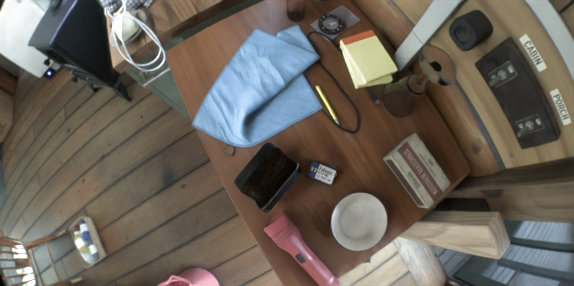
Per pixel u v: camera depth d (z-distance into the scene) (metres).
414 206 0.380
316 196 0.380
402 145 0.366
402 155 0.362
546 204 0.199
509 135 0.263
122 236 1.134
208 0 0.461
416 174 0.356
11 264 0.868
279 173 0.375
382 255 1.178
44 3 0.791
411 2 0.314
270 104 0.409
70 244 1.078
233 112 0.403
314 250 0.361
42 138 1.229
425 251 1.182
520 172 0.275
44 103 1.295
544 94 0.175
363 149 0.399
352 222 0.367
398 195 0.384
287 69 0.408
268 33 0.443
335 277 0.337
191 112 0.403
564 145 0.167
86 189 1.178
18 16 0.575
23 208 1.074
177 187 1.219
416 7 0.311
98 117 1.287
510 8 0.169
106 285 1.045
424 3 0.292
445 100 0.396
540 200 0.210
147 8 0.458
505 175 0.309
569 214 0.155
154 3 0.461
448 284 1.109
